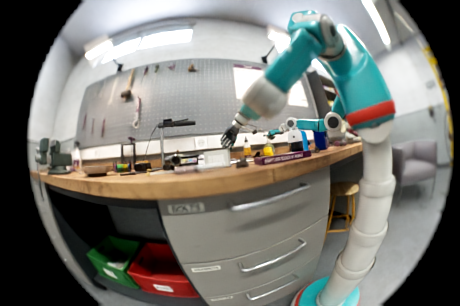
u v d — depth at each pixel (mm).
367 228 135
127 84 637
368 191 161
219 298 186
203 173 286
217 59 942
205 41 949
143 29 729
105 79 575
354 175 821
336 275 143
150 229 628
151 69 753
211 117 870
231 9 915
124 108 660
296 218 303
